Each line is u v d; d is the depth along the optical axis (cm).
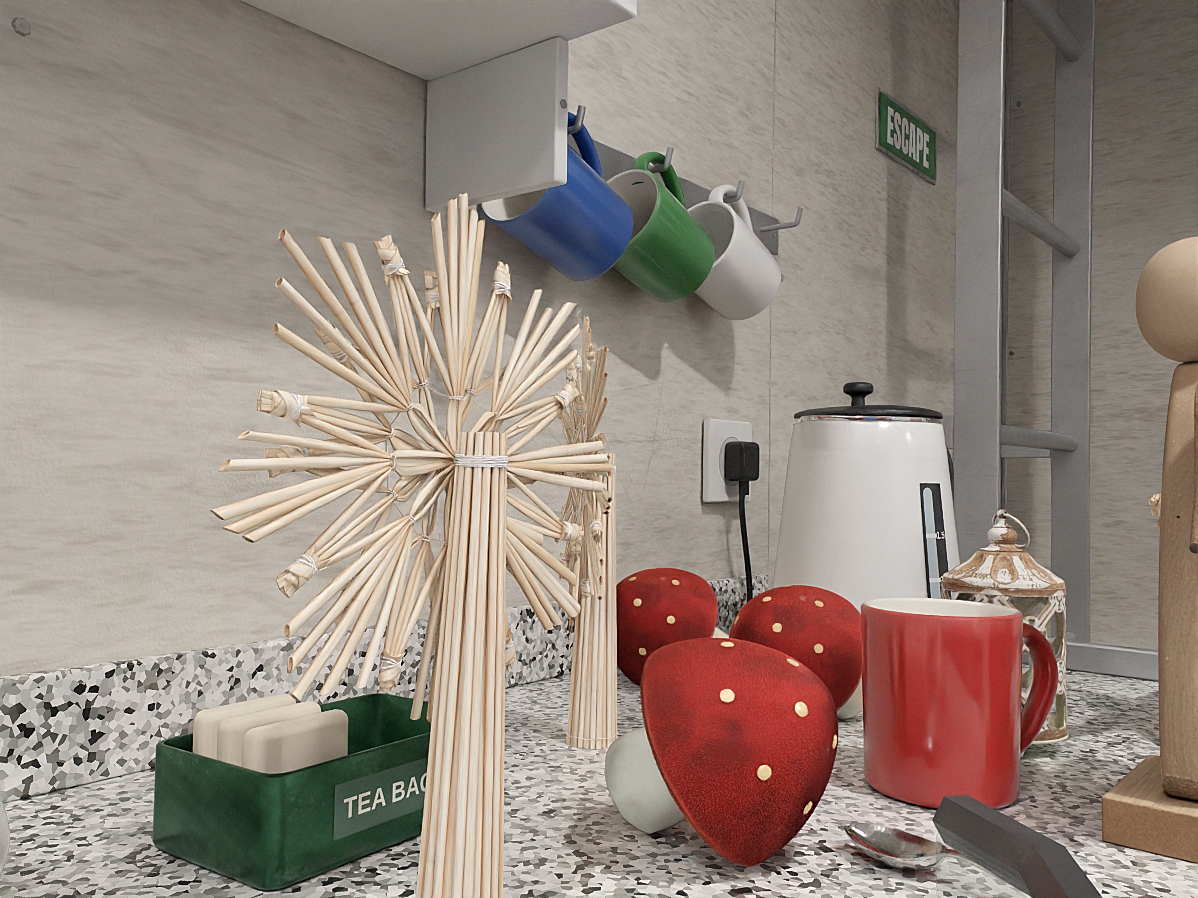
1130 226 166.1
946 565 79.5
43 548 53.4
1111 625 166.1
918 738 51.5
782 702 41.9
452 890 34.0
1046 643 56.5
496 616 35.1
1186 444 47.3
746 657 43.5
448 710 34.5
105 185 56.0
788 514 83.9
